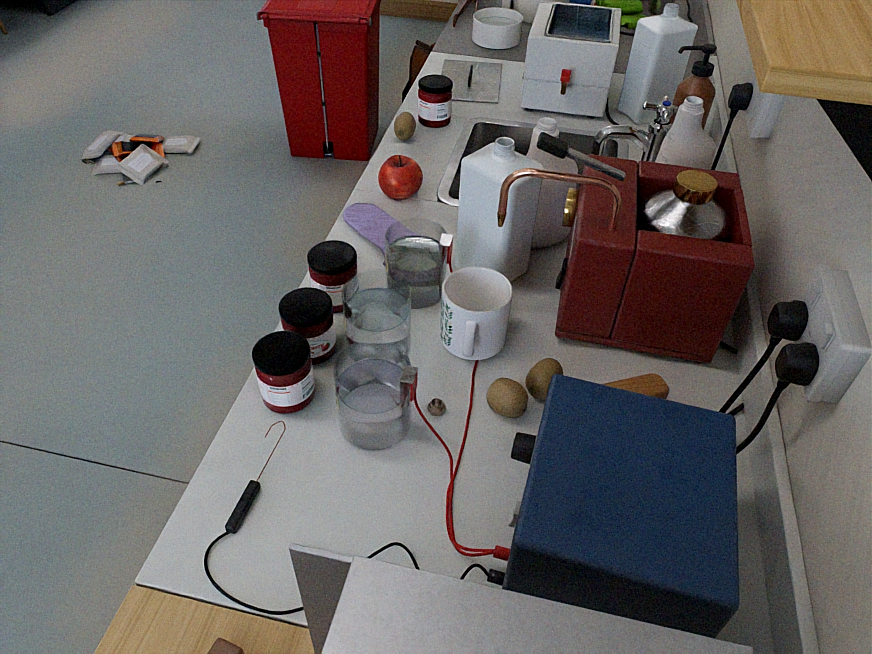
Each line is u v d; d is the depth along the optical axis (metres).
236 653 0.597
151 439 1.875
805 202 0.791
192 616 0.641
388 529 0.708
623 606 0.574
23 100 3.260
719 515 0.581
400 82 3.474
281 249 2.484
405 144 1.267
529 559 0.568
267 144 3.012
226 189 2.754
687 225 0.811
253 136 3.059
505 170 0.863
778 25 0.495
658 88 1.293
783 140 0.910
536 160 0.952
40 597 1.558
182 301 2.275
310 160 2.923
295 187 2.773
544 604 0.381
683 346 0.862
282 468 0.759
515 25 1.550
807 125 0.829
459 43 1.604
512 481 0.752
